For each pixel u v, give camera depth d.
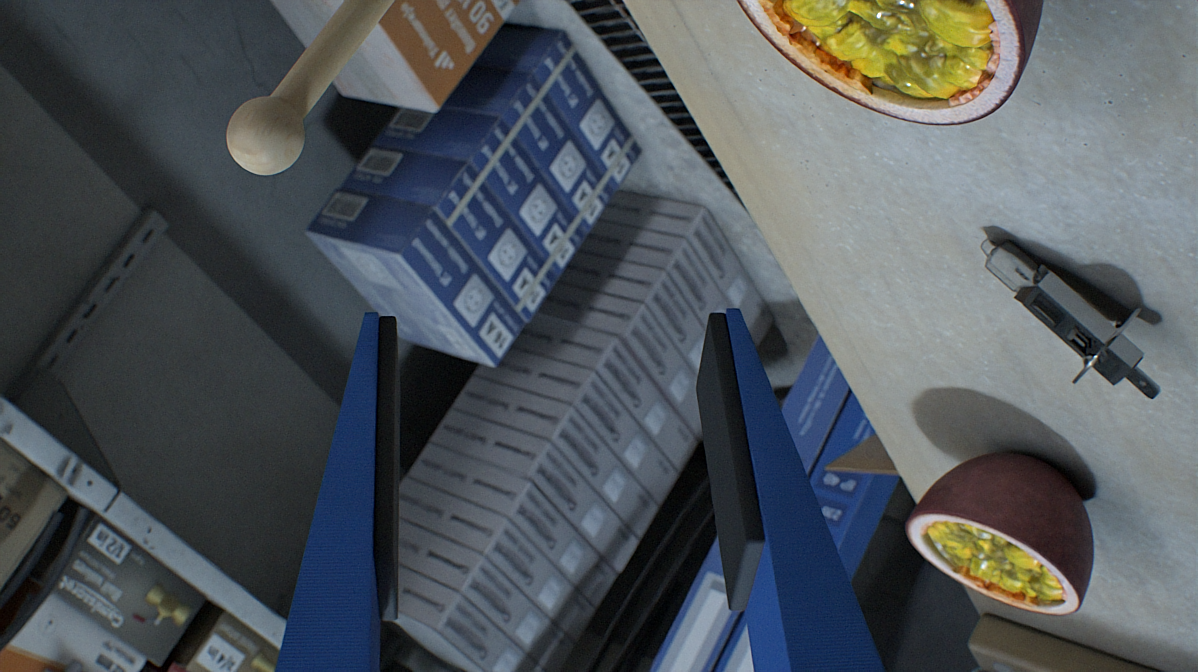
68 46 1.739
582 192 2.004
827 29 0.258
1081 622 0.514
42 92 1.726
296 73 0.234
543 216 1.958
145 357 1.913
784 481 0.157
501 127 1.867
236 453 2.054
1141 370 0.328
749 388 0.165
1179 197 0.293
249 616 1.743
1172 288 0.320
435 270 1.841
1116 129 0.286
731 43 0.336
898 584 2.377
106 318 1.857
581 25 1.881
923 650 2.096
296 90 0.233
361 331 0.167
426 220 1.812
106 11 1.766
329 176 2.077
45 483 1.556
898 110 0.264
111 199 1.828
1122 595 0.475
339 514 0.150
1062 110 0.291
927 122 0.262
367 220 1.865
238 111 0.230
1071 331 0.340
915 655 2.099
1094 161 0.299
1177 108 0.271
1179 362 0.343
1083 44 0.271
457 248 1.860
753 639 0.159
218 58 1.901
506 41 1.959
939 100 0.258
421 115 1.946
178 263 1.922
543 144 1.930
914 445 0.466
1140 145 0.286
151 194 1.870
